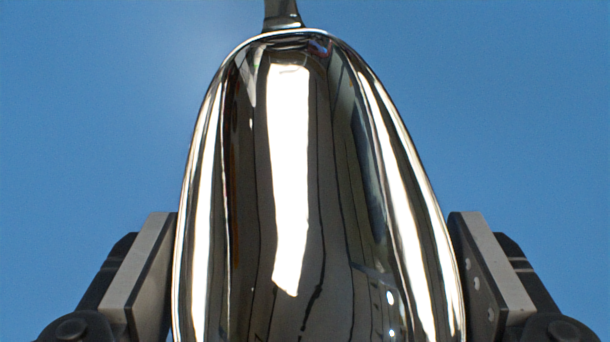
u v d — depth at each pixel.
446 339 0.112
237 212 0.138
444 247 0.117
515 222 0.300
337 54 0.142
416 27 0.358
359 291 0.134
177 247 0.119
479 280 0.102
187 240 0.123
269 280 0.136
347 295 0.134
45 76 0.309
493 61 0.352
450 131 0.323
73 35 0.324
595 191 0.315
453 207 0.300
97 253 0.267
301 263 0.140
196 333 0.117
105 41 0.325
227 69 0.140
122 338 0.092
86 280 0.260
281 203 0.144
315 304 0.134
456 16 0.367
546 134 0.330
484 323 0.099
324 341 0.128
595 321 0.279
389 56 0.344
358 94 0.140
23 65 0.311
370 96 0.137
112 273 0.108
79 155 0.289
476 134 0.324
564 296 0.283
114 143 0.295
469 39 0.358
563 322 0.084
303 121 0.147
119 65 0.318
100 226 0.273
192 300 0.120
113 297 0.095
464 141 0.321
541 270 0.289
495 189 0.308
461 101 0.334
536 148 0.324
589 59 0.362
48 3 0.333
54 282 0.258
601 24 0.378
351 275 0.136
